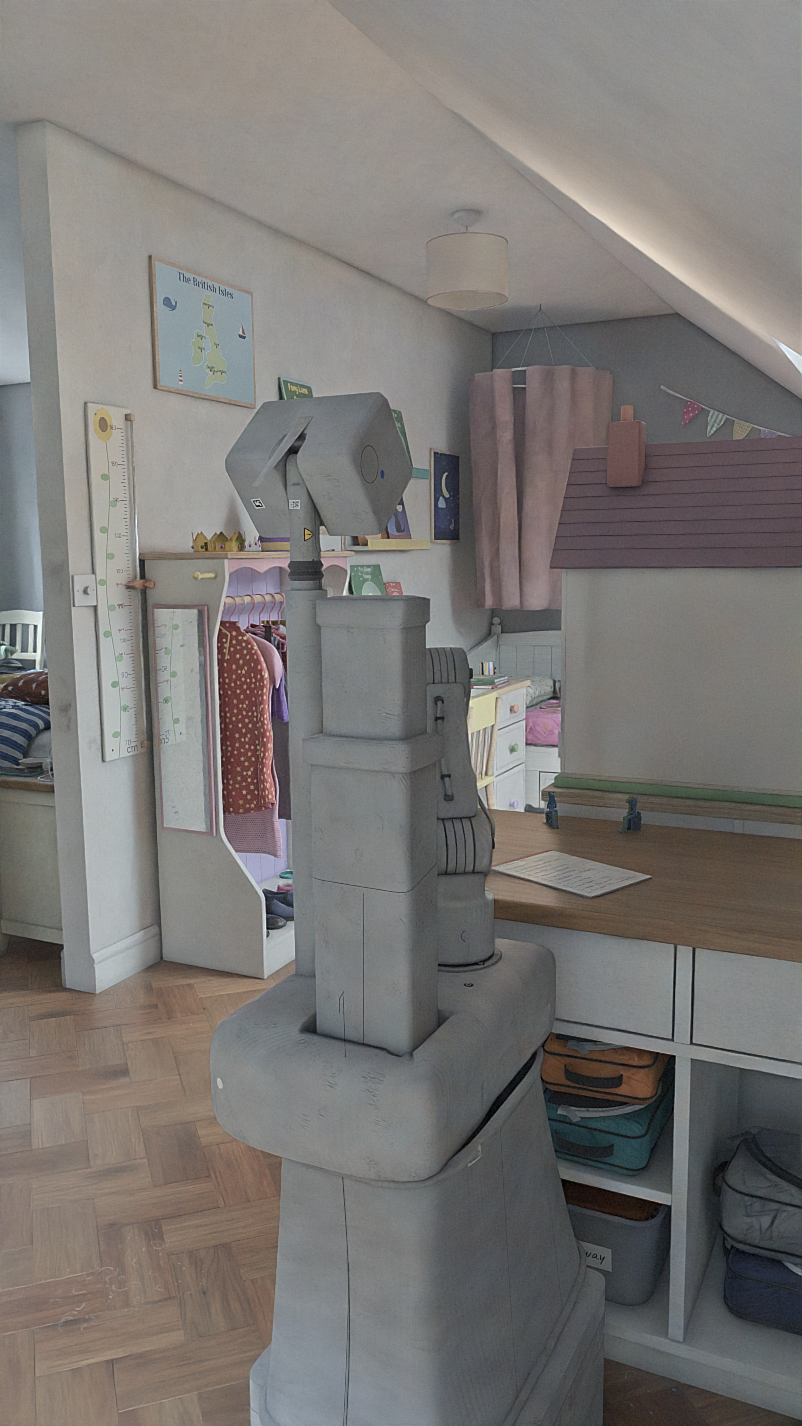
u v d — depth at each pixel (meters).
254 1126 1.218
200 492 3.474
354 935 1.201
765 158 0.907
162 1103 2.506
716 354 5.129
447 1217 1.198
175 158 3.085
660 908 1.543
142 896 3.323
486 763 4.381
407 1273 1.182
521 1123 1.361
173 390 3.304
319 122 2.841
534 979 1.419
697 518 2.003
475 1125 1.253
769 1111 1.985
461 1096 1.201
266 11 2.257
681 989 1.524
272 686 3.243
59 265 2.876
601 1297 1.515
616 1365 1.683
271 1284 1.880
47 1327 1.782
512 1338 1.313
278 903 3.478
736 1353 1.588
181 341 3.325
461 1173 1.212
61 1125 2.415
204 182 3.286
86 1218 2.074
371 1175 1.162
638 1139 1.617
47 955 3.448
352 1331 1.231
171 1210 2.096
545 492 4.820
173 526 3.361
